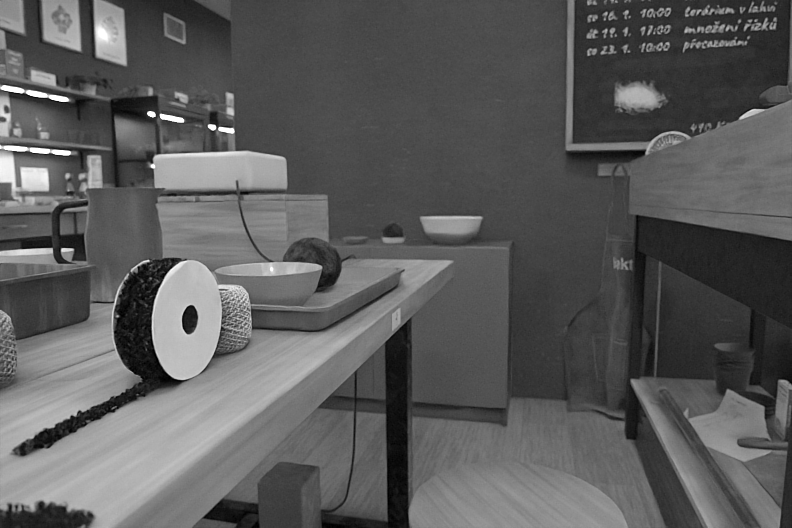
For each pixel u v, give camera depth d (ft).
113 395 1.394
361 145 8.445
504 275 6.980
